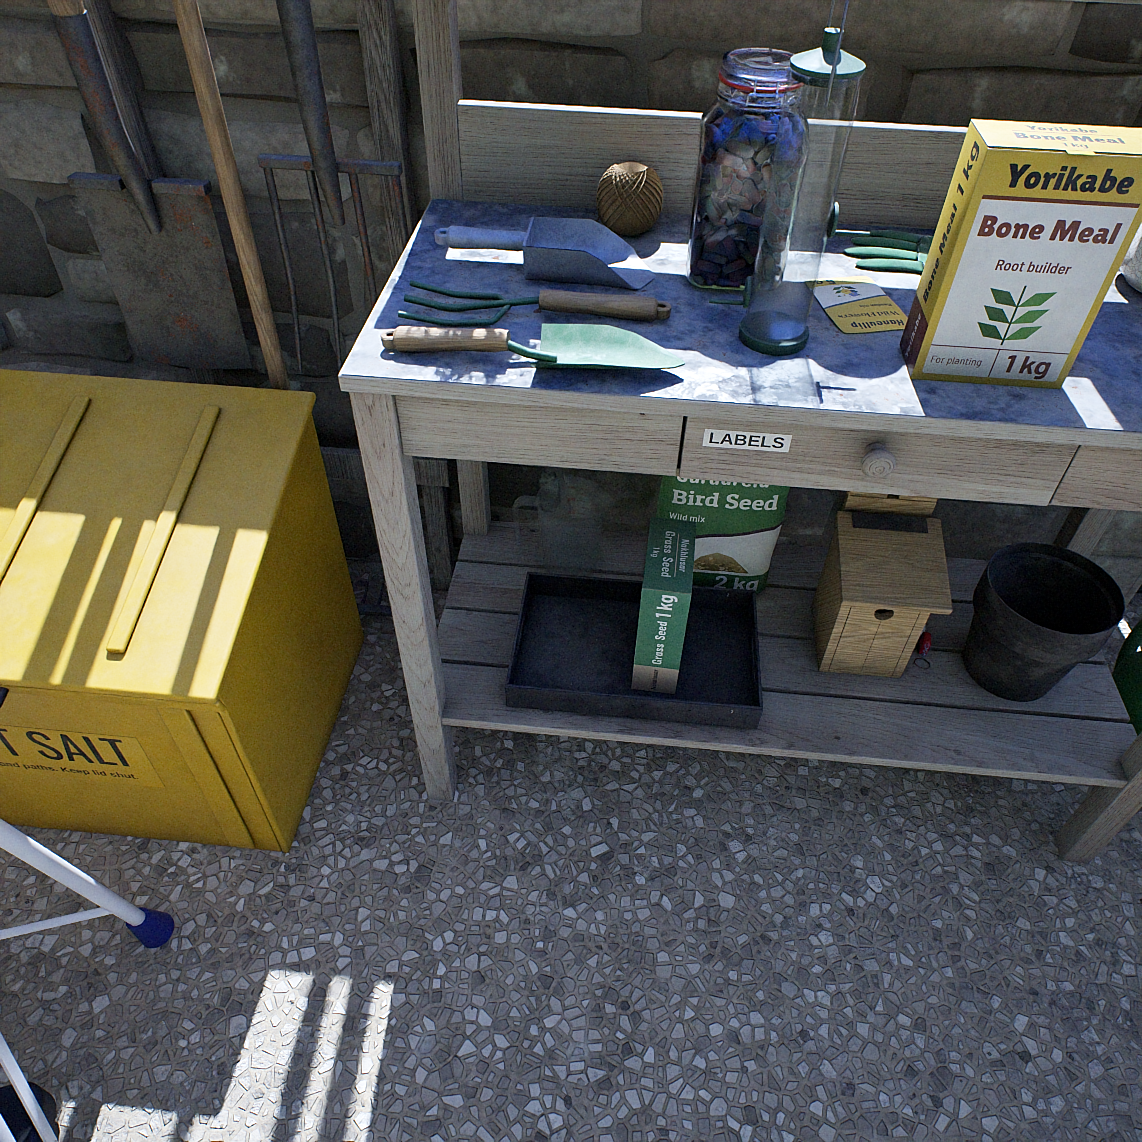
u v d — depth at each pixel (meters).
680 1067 1.207
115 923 1.330
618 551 1.586
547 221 1.036
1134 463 0.892
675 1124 1.159
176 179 1.181
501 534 1.611
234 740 1.188
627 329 0.947
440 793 1.471
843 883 1.400
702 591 1.447
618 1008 1.259
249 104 1.246
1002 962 1.317
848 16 1.086
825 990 1.283
